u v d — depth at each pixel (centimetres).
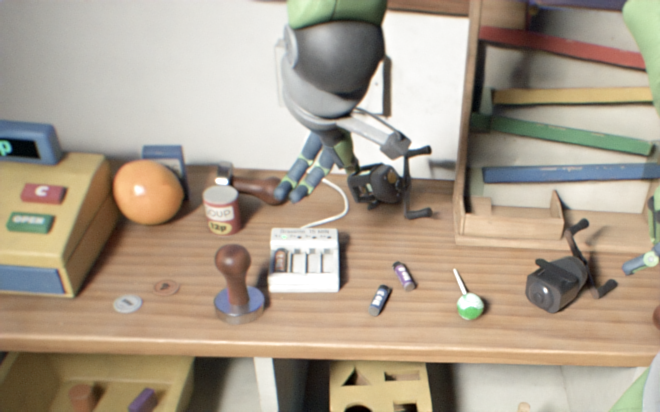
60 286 90.1
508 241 109.5
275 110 114.0
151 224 102.9
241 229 106.1
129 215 100.8
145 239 102.1
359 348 92.4
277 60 105.8
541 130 104.3
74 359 126.6
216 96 111.9
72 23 103.4
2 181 92.3
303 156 85.4
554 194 113.4
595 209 117.5
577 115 106.6
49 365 124.1
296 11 58.2
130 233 102.7
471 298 95.7
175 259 99.8
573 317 100.6
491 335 96.2
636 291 106.2
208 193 101.9
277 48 104.7
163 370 129.0
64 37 104.5
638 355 97.1
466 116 102.4
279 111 114.2
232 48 107.4
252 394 131.1
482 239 109.0
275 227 107.3
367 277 101.7
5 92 109.0
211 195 101.7
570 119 106.9
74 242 90.8
